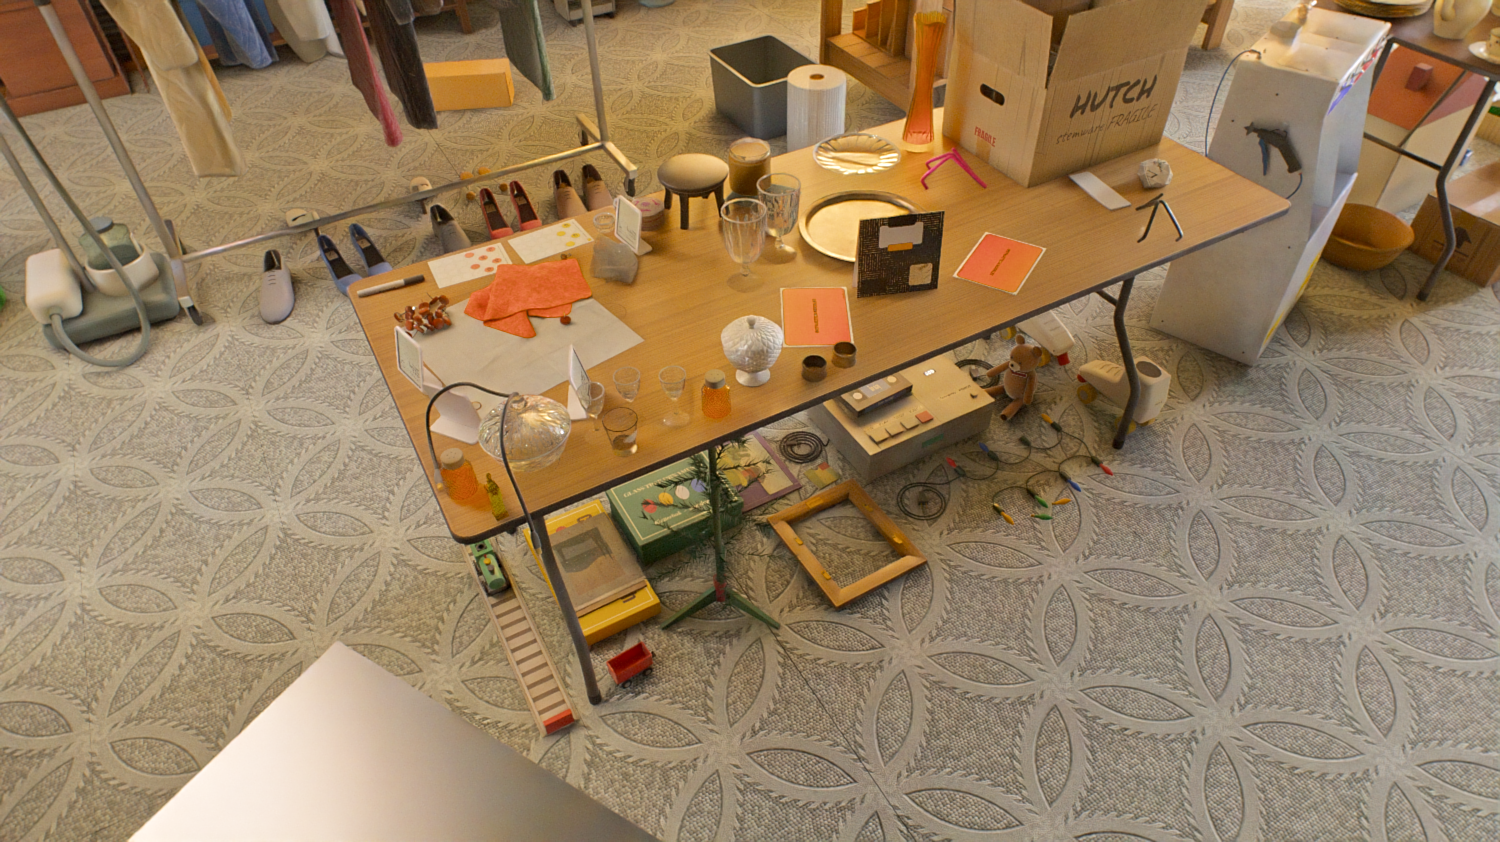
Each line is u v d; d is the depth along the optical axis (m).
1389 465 2.477
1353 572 2.233
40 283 2.861
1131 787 1.870
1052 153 2.061
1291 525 2.339
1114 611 2.168
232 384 2.811
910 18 3.795
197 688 2.075
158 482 2.528
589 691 1.992
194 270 3.249
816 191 2.105
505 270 1.859
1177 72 2.105
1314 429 2.579
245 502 2.469
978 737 1.953
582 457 1.523
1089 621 2.150
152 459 2.591
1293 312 2.952
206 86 2.605
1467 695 1.998
